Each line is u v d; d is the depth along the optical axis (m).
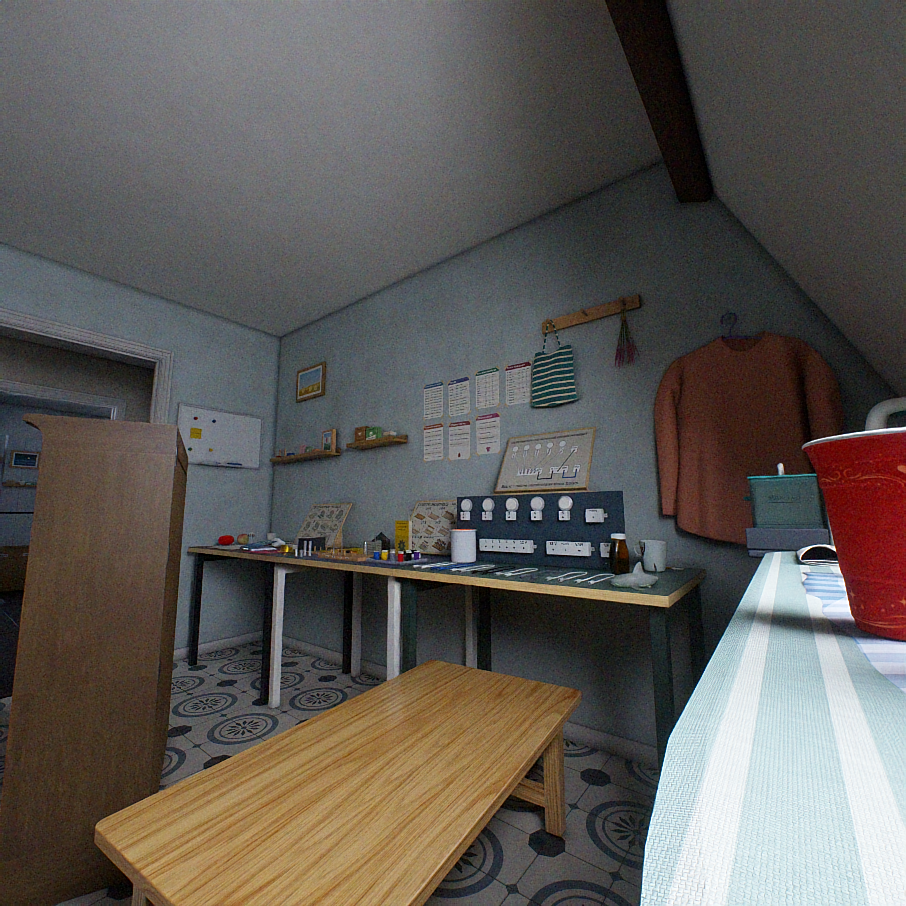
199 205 2.125
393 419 2.741
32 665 1.085
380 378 2.861
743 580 1.531
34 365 3.772
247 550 2.539
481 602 2.085
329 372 3.225
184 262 2.607
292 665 2.784
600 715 1.780
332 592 2.928
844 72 0.691
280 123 1.681
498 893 1.088
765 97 0.948
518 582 1.348
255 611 3.341
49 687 1.096
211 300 3.076
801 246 1.287
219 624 3.123
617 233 1.960
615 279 1.943
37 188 1.990
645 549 1.537
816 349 1.473
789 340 1.474
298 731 1.131
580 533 1.649
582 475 1.781
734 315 1.598
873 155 0.755
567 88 1.549
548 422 2.072
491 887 1.106
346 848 0.729
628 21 1.115
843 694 0.162
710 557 1.602
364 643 2.684
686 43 1.116
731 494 1.528
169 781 1.555
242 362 3.445
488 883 1.118
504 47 1.409
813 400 1.399
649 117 1.410
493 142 1.780
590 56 1.438
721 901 0.076
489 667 2.043
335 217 2.227
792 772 0.114
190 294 2.988
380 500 2.734
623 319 1.848
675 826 0.097
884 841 0.089
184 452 1.733
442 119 1.672
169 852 0.717
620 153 1.836
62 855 1.065
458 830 0.770
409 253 2.544
